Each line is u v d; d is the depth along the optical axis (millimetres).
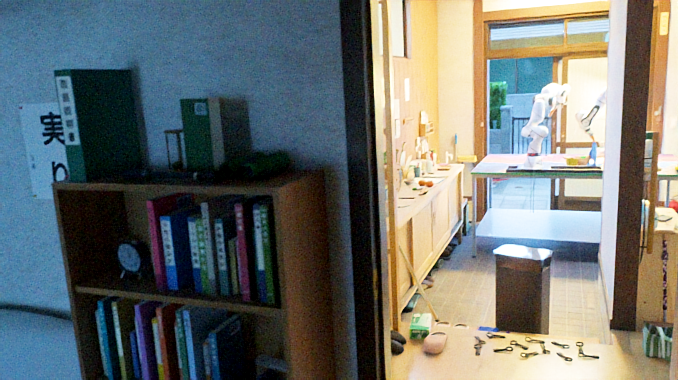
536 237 5452
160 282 1548
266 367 1593
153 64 1699
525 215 6315
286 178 1429
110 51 1748
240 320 1663
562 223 5902
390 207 3303
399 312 3457
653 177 3150
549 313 3886
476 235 5638
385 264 1664
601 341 3785
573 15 6197
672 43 5898
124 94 1678
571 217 6124
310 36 1494
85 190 1664
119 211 1793
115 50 1740
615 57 3649
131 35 1707
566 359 3003
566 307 4360
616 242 3257
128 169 1539
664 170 5029
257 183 1378
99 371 1732
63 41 1810
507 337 3328
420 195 4333
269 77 1564
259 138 1615
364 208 1525
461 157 6830
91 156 1560
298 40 1509
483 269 5309
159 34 1669
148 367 1633
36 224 2028
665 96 6019
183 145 1718
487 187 6929
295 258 1393
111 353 1680
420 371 2994
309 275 1473
